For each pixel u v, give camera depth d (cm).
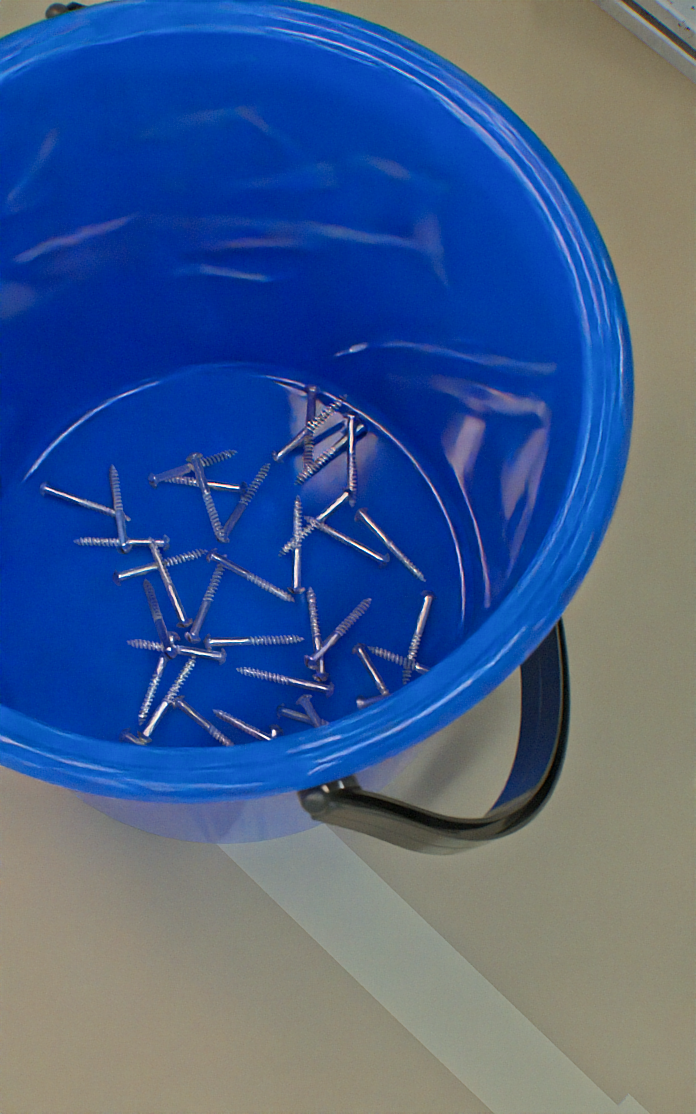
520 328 67.5
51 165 68.9
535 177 61.3
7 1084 81.9
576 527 58.5
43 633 85.3
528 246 63.4
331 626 85.0
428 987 82.1
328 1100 81.3
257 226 75.5
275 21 62.9
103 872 83.7
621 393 59.3
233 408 87.3
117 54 64.0
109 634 85.2
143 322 82.7
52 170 69.3
